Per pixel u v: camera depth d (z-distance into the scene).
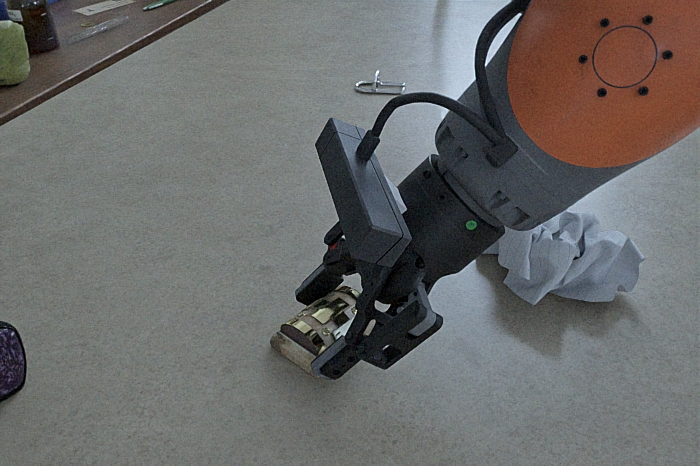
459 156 0.442
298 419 0.492
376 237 0.408
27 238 0.694
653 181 0.737
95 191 0.765
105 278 0.635
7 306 0.608
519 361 0.530
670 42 0.369
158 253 0.664
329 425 0.487
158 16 1.475
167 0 1.544
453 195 0.450
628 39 0.374
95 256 0.664
